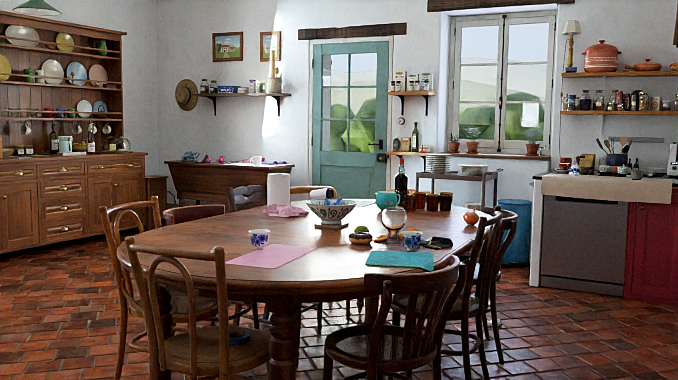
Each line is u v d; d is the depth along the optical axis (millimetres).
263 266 2174
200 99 7315
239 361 2093
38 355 3328
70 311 4082
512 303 4411
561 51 5495
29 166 5552
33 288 4618
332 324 3899
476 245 2572
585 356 3424
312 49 6575
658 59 5185
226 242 2594
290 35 6679
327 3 6444
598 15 5345
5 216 5376
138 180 6726
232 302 3415
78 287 4664
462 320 2650
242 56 6971
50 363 3219
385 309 1989
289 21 6670
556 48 5517
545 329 3865
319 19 6503
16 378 3027
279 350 2074
